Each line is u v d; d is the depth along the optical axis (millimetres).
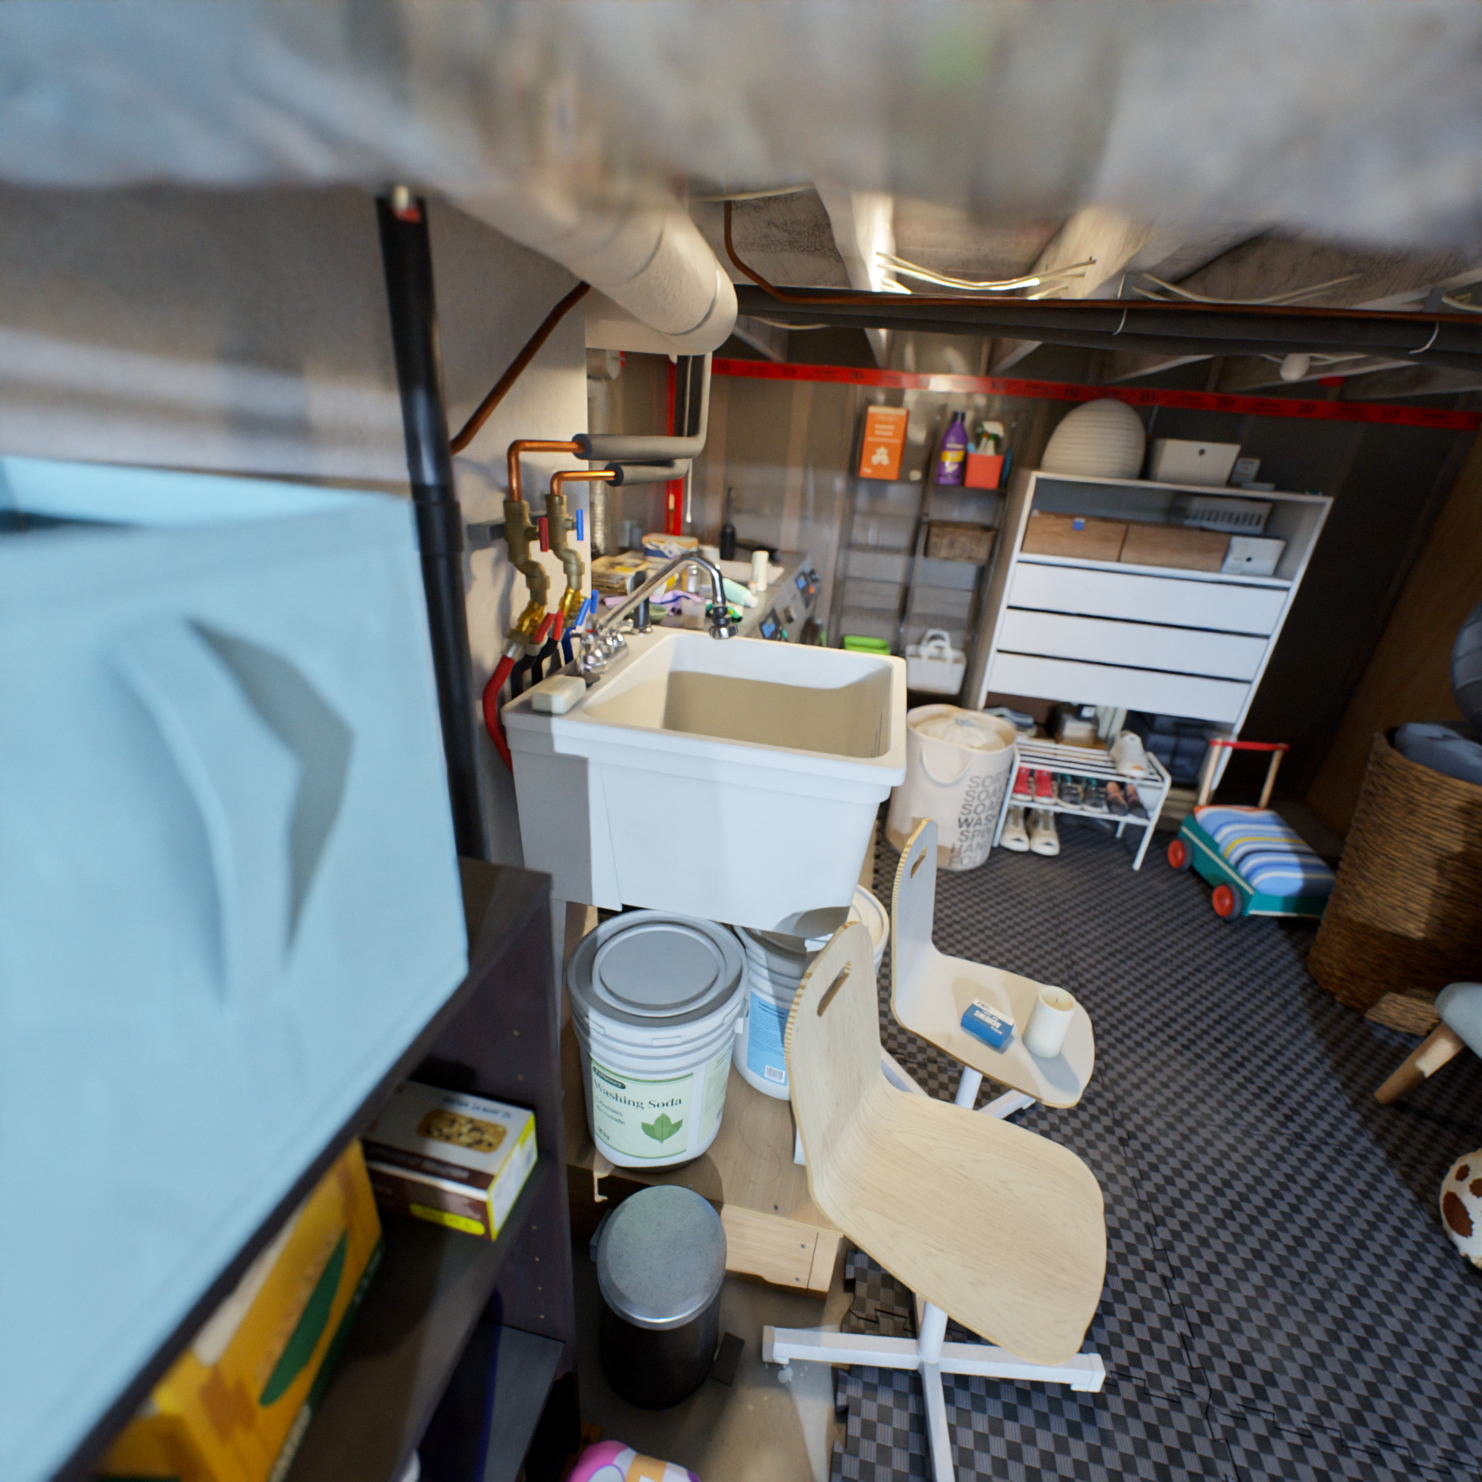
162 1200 298
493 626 1021
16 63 155
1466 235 165
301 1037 362
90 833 244
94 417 480
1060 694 2904
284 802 327
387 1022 434
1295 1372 1239
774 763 942
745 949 1302
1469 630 1773
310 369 645
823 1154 987
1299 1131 1694
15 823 223
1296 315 1105
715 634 1145
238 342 573
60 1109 252
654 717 1366
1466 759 1765
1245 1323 1304
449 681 801
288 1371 529
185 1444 436
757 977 1309
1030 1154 1059
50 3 134
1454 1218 1433
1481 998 1595
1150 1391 1197
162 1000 282
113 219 473
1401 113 114
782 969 1264
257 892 297
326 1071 385
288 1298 522
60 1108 251
